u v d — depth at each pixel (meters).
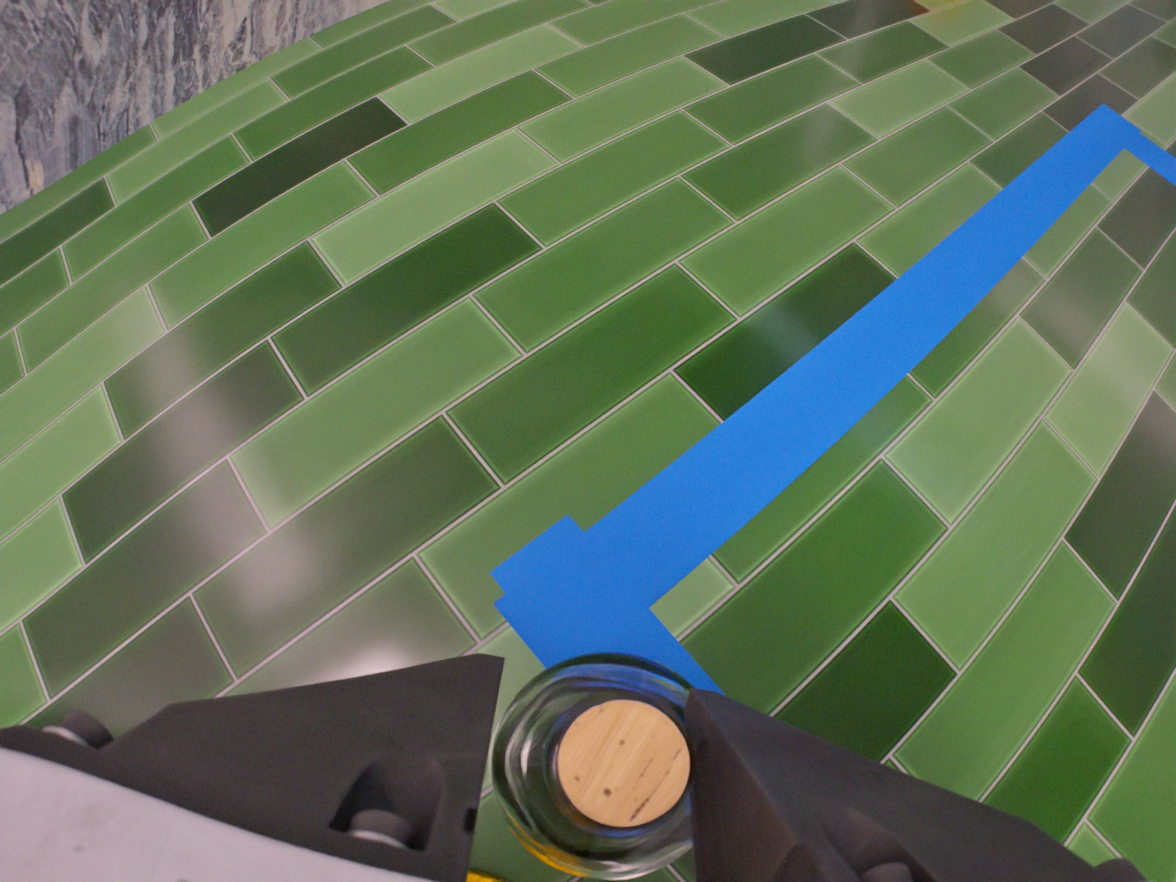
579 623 0.185
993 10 0.359
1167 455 0.214
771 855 0.062
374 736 0.065
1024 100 0.309
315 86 0.287
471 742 0.069
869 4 0.342
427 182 0.256
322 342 0.222
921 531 0.199
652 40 0.305
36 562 0.183
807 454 0.209
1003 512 0.202
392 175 0.258
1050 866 0.052
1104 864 0.053
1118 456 0.213
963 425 0.215
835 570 0.193
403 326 0.225
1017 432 0.215
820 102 0.288
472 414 0.212
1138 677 0.177
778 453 0.208
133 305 0.229
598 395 0.216
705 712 0.097
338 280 0.234
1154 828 0.157
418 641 0.181
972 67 0.319
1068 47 0.346
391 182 0.256
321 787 0.051
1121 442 0.215
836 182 0.263
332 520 0.195
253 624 0.180
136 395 0.212
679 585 0.190
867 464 0.208
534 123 0.272
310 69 0.295
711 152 0.267
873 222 0.254
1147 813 0.159
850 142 0.276
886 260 0.246
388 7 0.321
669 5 0.323
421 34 0.306
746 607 0.188
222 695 0.171
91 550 0.186
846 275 0.241
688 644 0.183
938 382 0.222
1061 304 0.243
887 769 0.079
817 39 0.316
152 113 0.279
